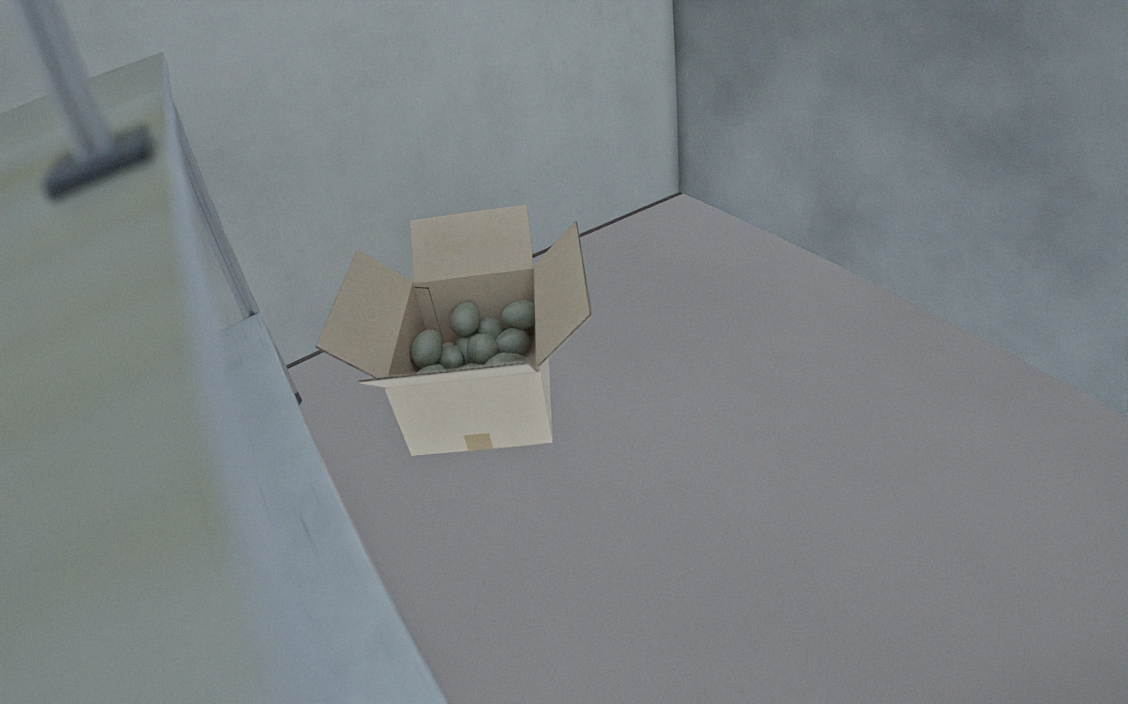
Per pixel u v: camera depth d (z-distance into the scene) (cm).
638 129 159.1
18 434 11.8
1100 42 71.4
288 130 110.3
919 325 119.1
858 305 127.3
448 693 72.1
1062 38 76.1
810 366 114.1
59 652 7.4
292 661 8.0
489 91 130.7
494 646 77.3
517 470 102.8
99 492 10.2
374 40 111.6
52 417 12.2
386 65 115.3
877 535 82.6
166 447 11.1
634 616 78.7
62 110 26.4
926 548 79.1
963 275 110.1
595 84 145.1
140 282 17.2
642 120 158.5
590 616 79.5
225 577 8.5
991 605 69.7
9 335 15.8
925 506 84.8
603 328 131.8
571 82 141.2
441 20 117.1
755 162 147.6
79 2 79.4
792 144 135.1
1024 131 88.1
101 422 11.9
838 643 70.6
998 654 64.2
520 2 124.5
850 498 88.7
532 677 73.1
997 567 74.0
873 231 125.7
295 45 103.6
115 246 20.0
